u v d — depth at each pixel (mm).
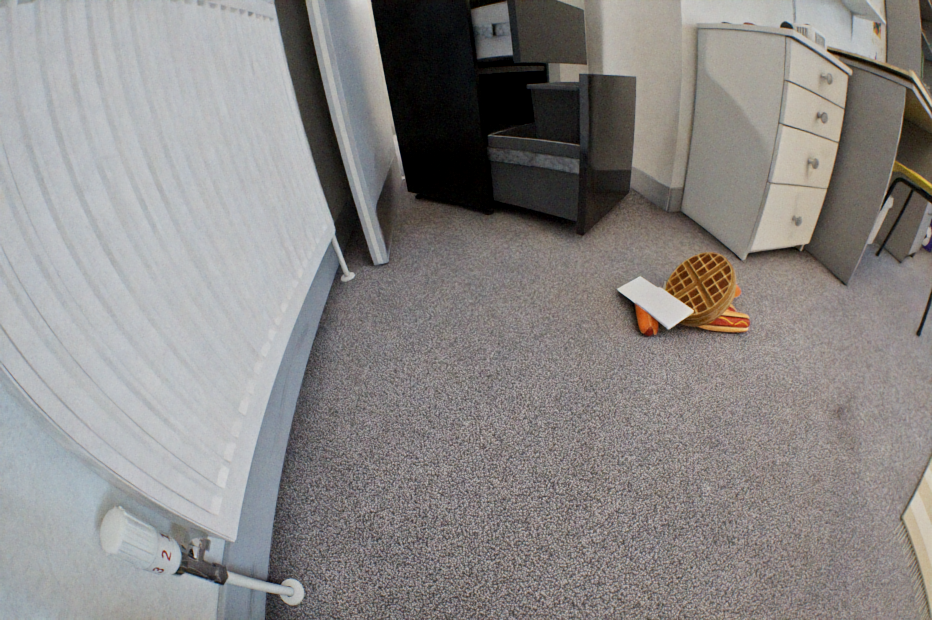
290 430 546
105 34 95
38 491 74
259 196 436
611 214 1045
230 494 262
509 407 544
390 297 825
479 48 754
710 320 548
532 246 930
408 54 882
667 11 625
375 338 716
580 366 588
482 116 884
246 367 357
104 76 114
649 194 1109
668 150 931
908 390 278
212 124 301
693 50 655
